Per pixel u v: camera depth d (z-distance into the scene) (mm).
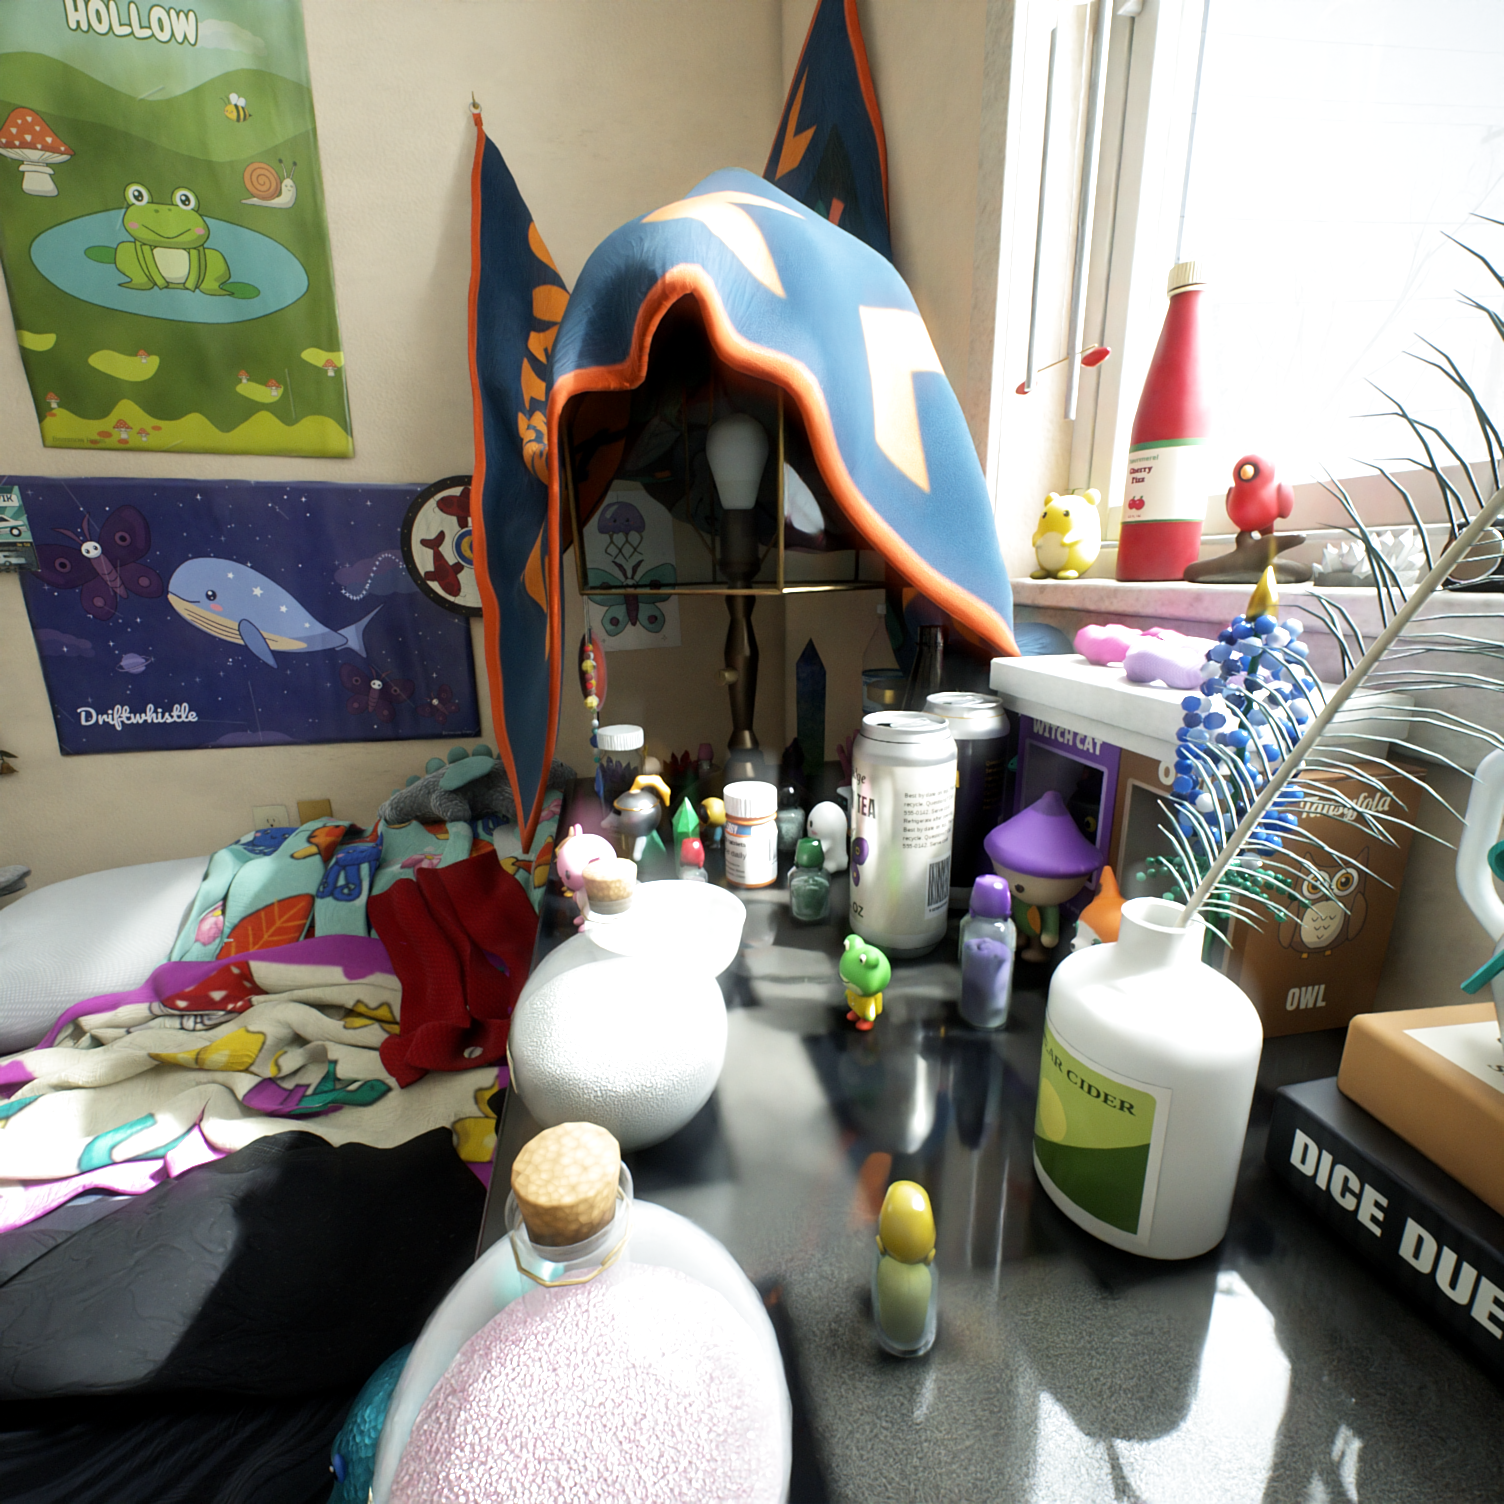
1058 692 465
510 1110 350
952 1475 207
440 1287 721
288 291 1431
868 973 389
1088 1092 265
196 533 1496
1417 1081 259
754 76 1492
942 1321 249
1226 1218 269
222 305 1416
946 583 567
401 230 1443
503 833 1499
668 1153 323
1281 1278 262
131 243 1366
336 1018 1132
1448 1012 284
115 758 1579
